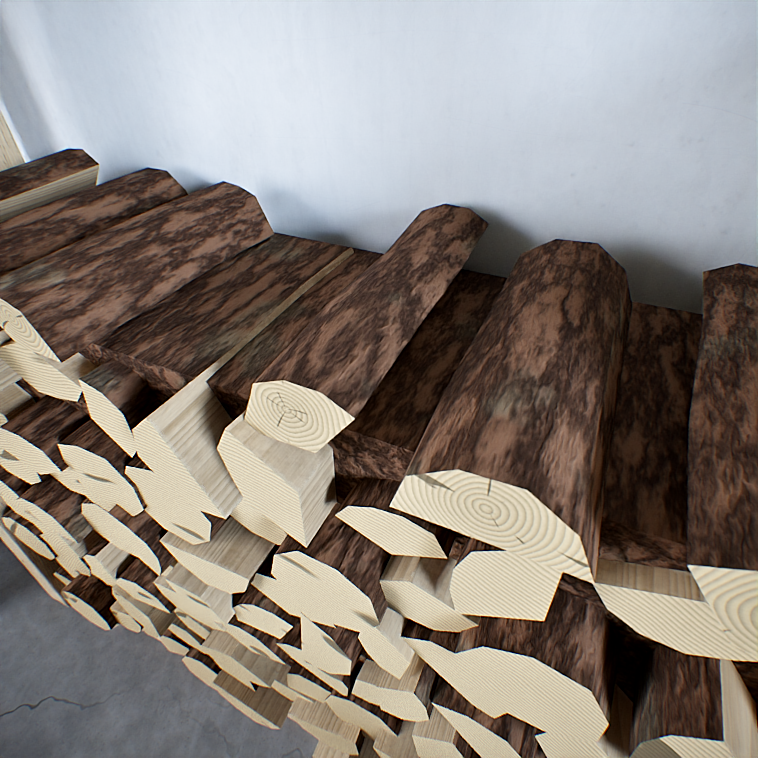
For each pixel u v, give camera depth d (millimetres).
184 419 408
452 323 490
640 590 313
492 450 280
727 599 238
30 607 1147
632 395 404
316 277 560
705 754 309
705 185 462
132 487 512
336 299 414
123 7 616
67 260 476
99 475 534
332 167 615
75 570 928
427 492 295
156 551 572
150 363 451
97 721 973
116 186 642
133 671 1037
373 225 637
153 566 599
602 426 342
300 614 537
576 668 343
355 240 662
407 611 429
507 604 338
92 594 885
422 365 440
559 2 432
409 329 385
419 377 427
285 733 948
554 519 262
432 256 459
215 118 649
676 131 448
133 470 495
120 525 562
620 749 396
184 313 514
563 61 454
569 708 362
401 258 454
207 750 932
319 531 428
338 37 526
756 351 339
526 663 352
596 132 474
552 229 542
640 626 333
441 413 331
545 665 342
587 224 524
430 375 429
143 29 621
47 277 456
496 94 492
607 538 326
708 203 468
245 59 585
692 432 303
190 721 967
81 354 499
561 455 288
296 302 527
